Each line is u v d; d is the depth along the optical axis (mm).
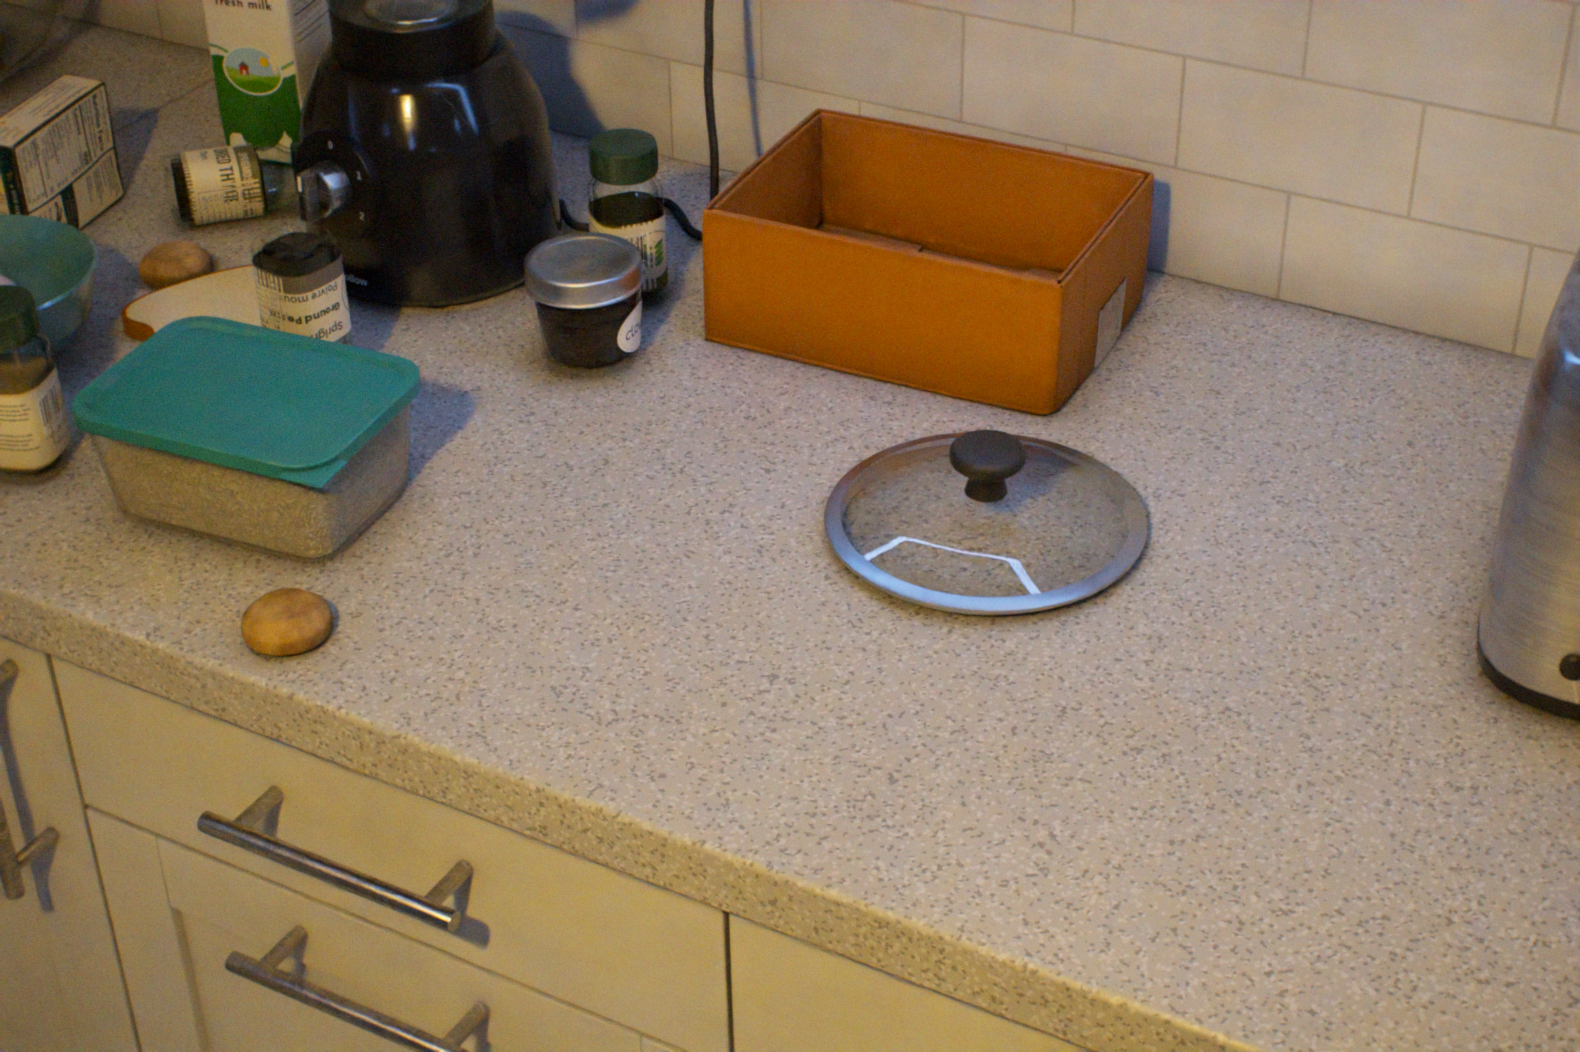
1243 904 1084
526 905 1271
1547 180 1418
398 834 1296
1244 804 1140
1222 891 1091
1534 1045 1010
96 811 1438
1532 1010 1027
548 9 1723
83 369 1496
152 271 1572
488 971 1323
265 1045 1491
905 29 1584
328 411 1309
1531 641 1170
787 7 1621
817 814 1138
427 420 1440
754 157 1698
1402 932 1067
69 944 1532
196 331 1385
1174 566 1304
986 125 1590
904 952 1088
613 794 1153
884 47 1599
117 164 1679
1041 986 1055
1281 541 1322
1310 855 1110
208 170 1631
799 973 1188
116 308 1561
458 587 1296
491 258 1538
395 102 1484
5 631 1321
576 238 1487
